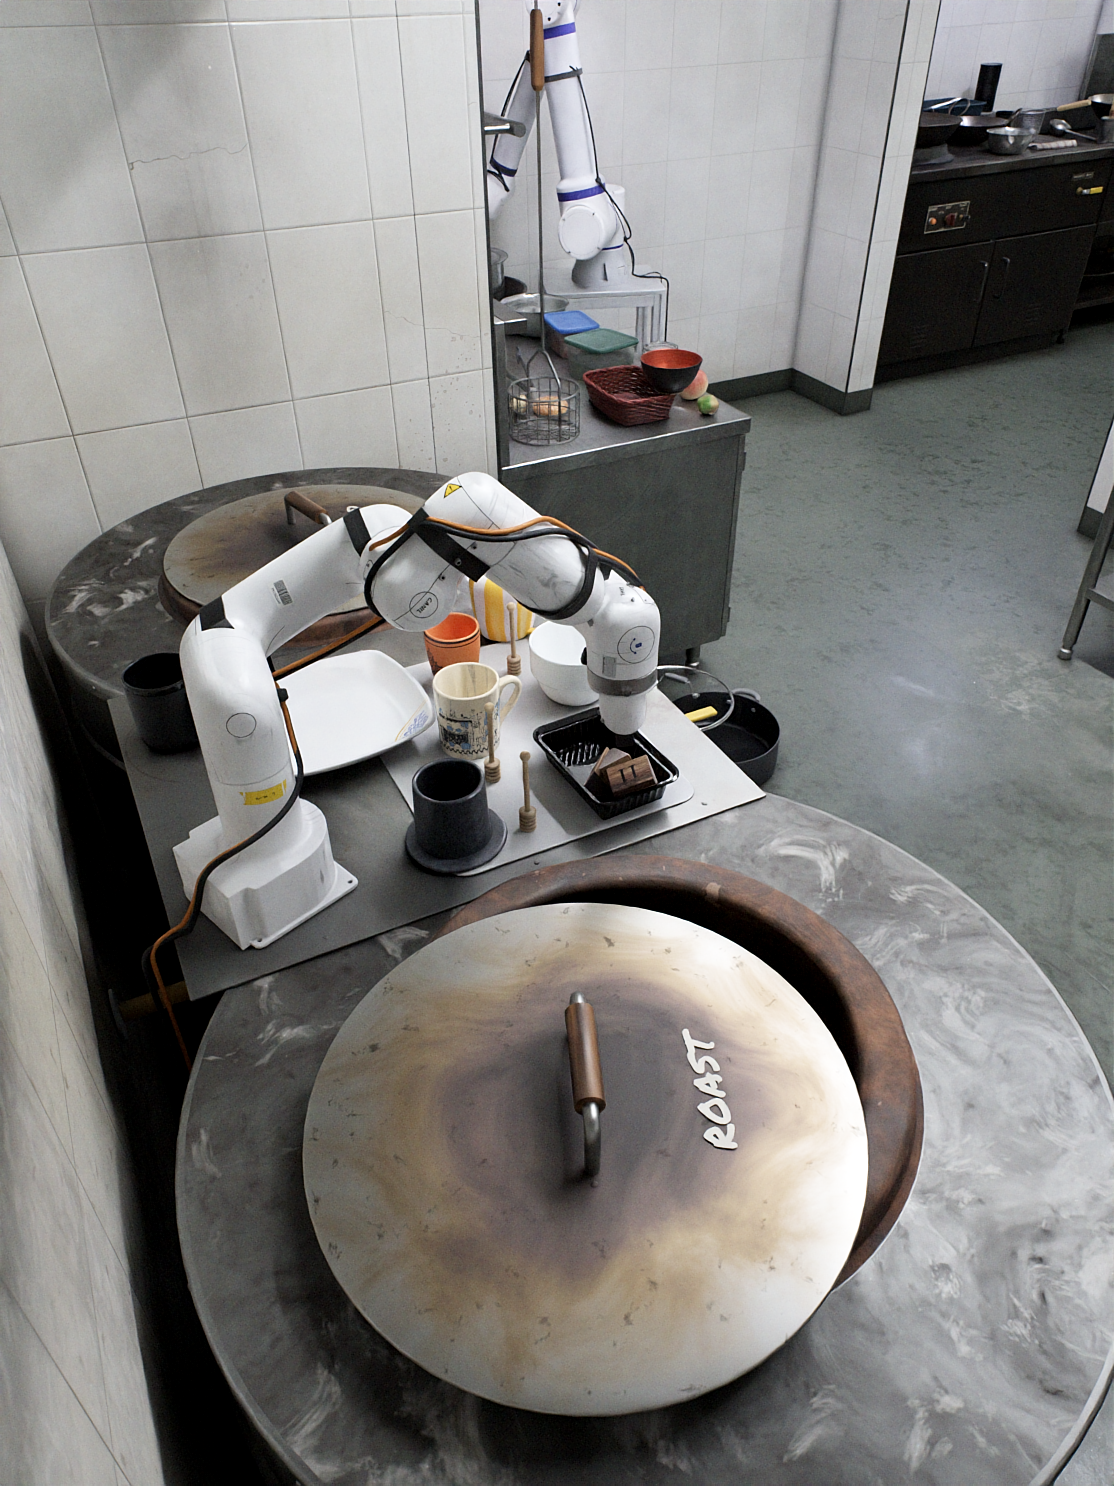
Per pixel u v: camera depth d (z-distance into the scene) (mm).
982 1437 735
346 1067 923
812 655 3172
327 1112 889
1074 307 5395
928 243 4687
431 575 973
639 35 3865
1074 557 3646
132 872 1874
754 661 3149
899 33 3915
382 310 2059
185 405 1991
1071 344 5480
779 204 4476
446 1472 721
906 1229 849
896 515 3925
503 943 1031
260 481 2025
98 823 2218
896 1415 746
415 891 1146
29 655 1791
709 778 1295
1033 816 2587
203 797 1276
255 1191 879
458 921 1069
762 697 3000
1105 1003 2138
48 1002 887
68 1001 1003
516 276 4130
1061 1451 729
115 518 2044
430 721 1322
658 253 4346
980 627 3289
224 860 1026
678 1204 813
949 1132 917
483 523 960
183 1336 1115
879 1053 940
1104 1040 2068
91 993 1200
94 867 1771
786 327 4820
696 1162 840
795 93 4249
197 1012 1925
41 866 1105
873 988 997
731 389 4866
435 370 2171
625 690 1129
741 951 1026
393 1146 857
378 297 2043
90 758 2291
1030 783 2687
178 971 1909
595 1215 806
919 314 4846
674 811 1247
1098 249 5675
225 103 1769
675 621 2906
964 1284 816
